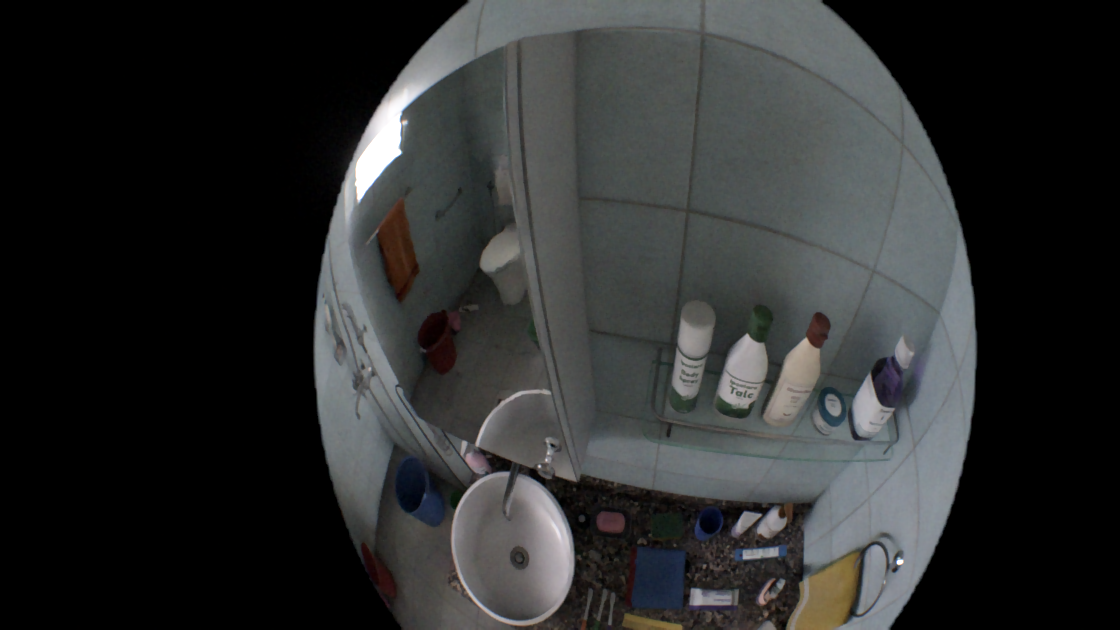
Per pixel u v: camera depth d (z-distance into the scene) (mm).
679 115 295
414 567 1196
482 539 777
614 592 766
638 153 332
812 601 570
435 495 1426
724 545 858
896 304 367
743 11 186
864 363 463
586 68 266
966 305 198
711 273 422
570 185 337
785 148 290
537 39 166
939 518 195
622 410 661
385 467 1538
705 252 403
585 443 585
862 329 419
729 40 220
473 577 661
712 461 743
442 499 1542
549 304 334
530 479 812
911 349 316
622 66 263
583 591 759
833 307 410
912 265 312
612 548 847
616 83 278
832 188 300
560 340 386
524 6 191
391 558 1128
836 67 189
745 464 734
